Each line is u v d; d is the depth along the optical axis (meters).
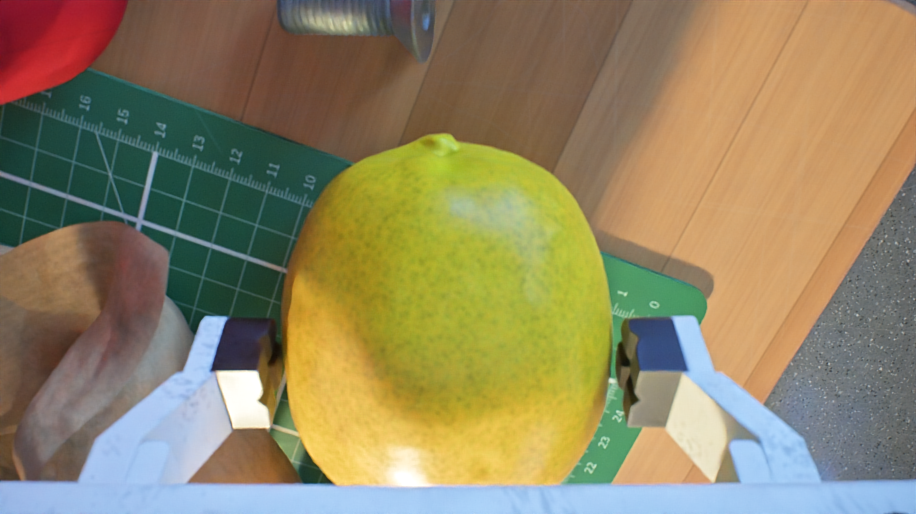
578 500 0.115
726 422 0.139
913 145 0.196
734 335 0.217
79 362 0.167
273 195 0.199
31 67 0.140
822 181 0.199
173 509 0.113
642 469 0.234
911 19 0.184
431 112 0.193
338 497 0.115
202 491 0.116
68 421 0.151
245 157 0.195
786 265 0.208
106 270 0.185
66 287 0.191
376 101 0.192
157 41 0.187
